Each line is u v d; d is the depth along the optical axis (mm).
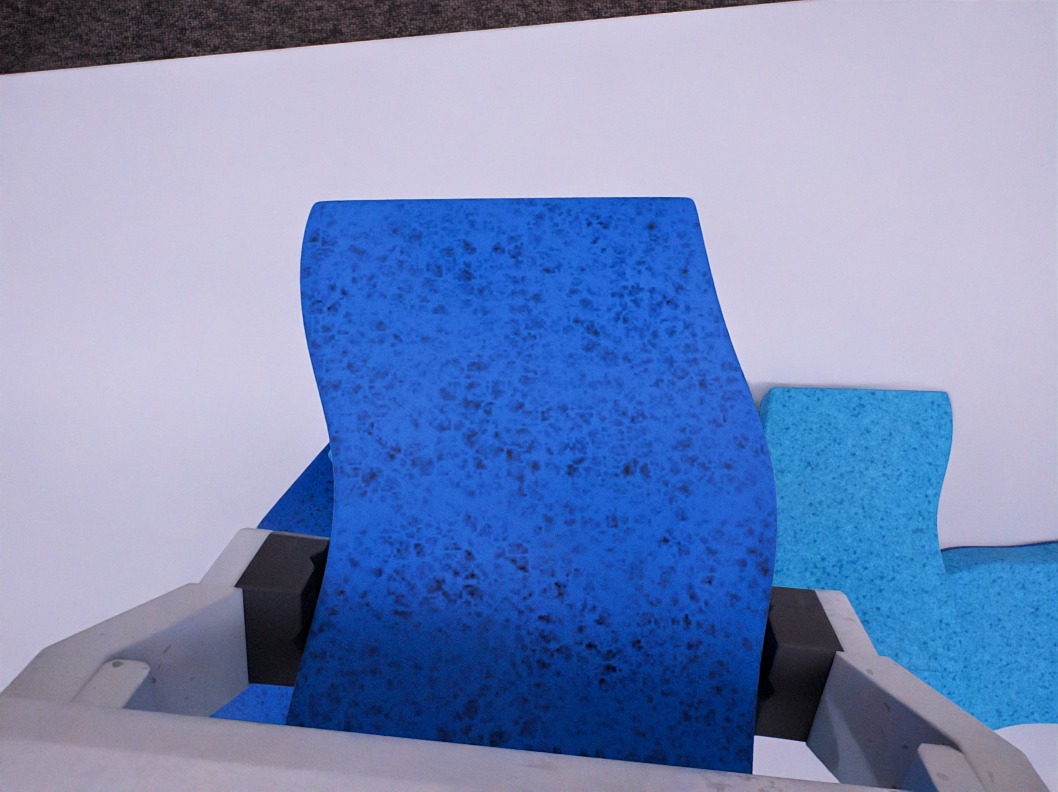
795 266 303
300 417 308
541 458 112
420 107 298
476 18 1051
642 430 114
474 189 300
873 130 298
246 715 236
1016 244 302
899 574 265
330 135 299
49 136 299
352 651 105
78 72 296
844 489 272
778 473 276
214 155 299
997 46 295
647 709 105
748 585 109
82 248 302
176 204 301
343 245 119
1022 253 302
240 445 309
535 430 113
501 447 112
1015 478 310
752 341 306
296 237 302
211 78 297
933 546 265
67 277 303
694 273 120
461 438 112
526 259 119
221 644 106
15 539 313
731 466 113
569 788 71
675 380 116
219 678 108
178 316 305
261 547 116
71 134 299
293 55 296
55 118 298
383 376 114
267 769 69
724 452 113
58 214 301
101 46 1054
